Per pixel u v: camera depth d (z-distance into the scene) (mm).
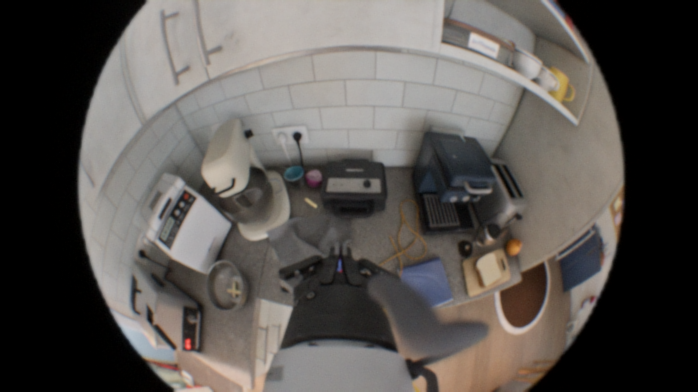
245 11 108
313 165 805
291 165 734
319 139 684
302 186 722
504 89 400
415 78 460
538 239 329
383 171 611
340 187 566
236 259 501
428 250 516
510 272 395
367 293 100
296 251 533
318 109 576
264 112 579
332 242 551
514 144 495
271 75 464
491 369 388
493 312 834
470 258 464
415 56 401
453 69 407
